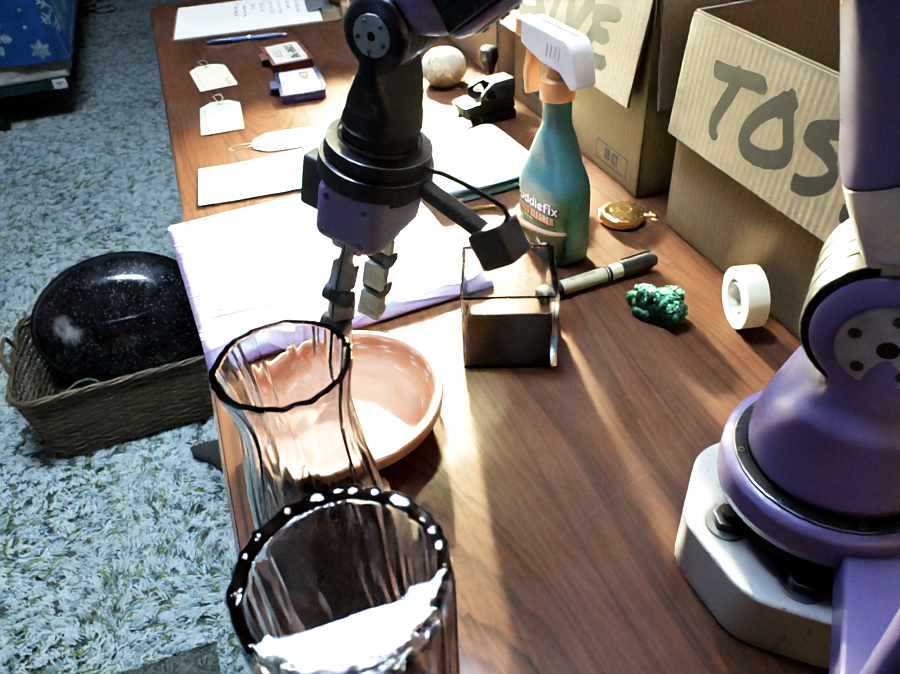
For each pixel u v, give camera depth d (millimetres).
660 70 750
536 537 510
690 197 751
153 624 1306
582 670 437
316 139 1025
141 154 2797
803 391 377
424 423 560
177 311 1713
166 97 1182
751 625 431
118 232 2352
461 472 558
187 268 785
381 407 602
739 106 633
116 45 3833
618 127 849
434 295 720
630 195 862
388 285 537
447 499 539
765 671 431
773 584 422
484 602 474
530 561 496
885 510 378
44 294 1673
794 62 569
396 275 754
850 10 277
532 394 618
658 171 842
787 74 577
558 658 444
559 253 744
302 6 1520
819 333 343
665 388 614
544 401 611
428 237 808
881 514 381
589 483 543
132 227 2369
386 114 399
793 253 628
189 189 935
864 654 345
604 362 643
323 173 431
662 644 447
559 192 704
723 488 434
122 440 1627
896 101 276
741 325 649
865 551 380
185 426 1672
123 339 1681
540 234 747
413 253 785
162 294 1698
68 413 1525
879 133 287
